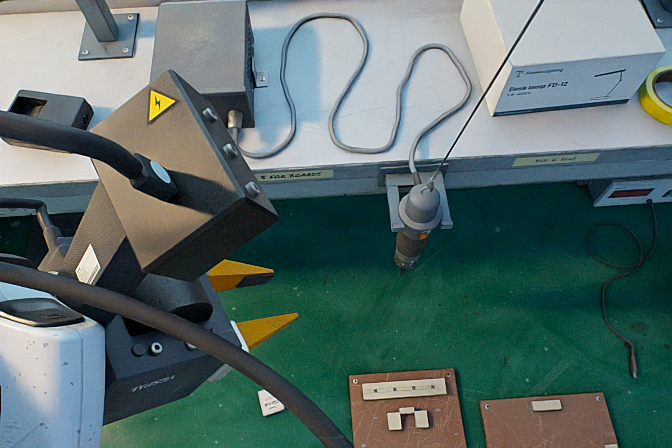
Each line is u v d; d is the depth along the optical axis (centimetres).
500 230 94.2
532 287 89.3
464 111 62.1
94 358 18.2
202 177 17.9
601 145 59.7
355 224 95.1
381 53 66.5
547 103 60.5
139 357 24.6
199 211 17.6
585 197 97.2
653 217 93.8
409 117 61.8
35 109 61.6
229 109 57.9
